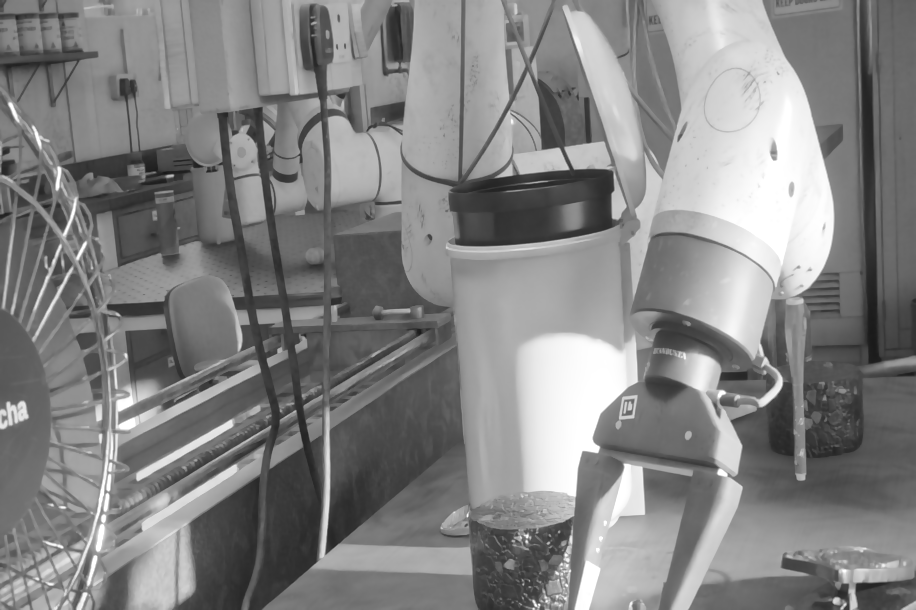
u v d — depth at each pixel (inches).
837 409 56.04
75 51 230.14
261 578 61.53
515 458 49.59
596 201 49.01
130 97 252.02
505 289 48.63
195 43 50.42
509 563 43.40
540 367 48.77
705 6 48.50
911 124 202.31
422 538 52.67
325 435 52.20
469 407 50.89
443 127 57.13
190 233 229.23
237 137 174.82
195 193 200.00
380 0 188.45
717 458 39.21
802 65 206.89
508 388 49.24
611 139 47.22
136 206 215.32
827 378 56.46
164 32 51.25
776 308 79.04
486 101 56.99
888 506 50.10
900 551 45.90
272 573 62.46
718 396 40.27
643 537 49.95
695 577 39.07
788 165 41.18
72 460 26.15
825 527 48.80
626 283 50.93
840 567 39.69
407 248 60.85
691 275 40.43
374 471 72.79
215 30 50.01
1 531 22.70
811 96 207.12
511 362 49.01
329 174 52.37
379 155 151.84
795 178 41.50
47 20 224.46
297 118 155.10
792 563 40.90
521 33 388.03
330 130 151.35
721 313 40.18
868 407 62.63
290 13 51.05
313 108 153.81
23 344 23.15
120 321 26.23
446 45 55.88
